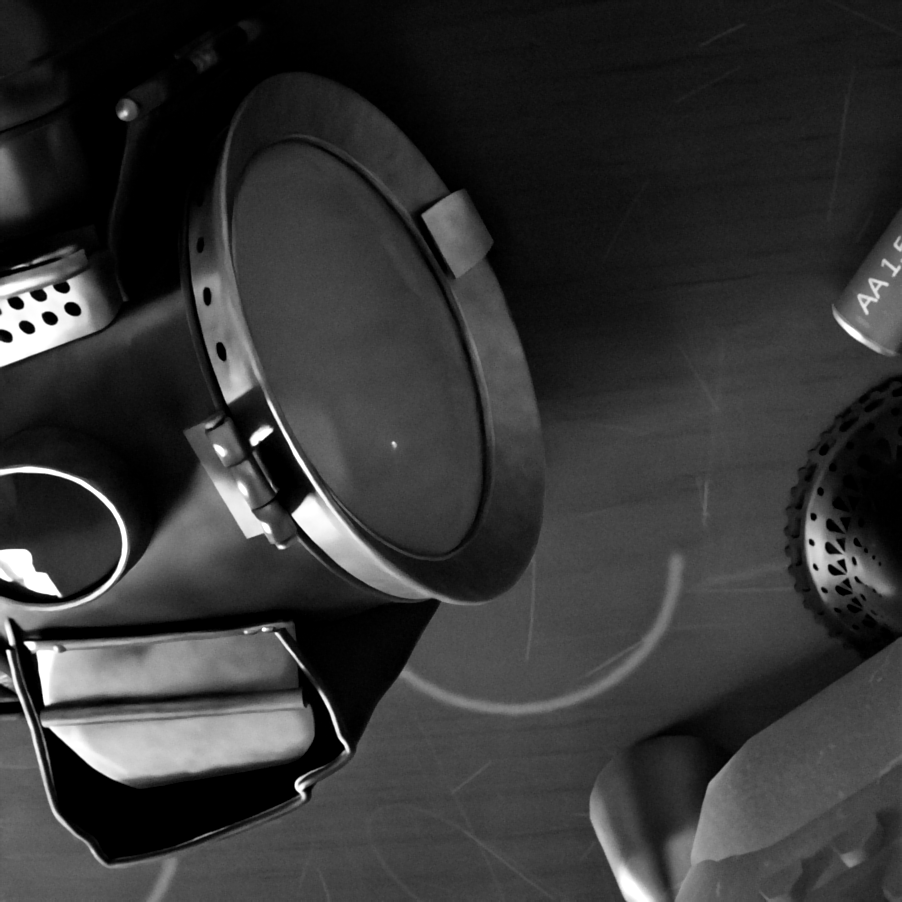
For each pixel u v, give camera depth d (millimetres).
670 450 321
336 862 360
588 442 322
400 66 298
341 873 361
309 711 257
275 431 225
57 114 219
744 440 320
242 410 227
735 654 336
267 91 248
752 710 341
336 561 238
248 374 225
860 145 298
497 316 292
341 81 299
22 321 245
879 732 82
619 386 317
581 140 301
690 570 330
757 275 308
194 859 362
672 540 328
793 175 301
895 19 289
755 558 328
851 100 295
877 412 315
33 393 243
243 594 247
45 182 223
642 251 308
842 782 82
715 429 319
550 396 319
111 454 237
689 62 295
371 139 276
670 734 344
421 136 302
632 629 335
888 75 293
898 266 291
